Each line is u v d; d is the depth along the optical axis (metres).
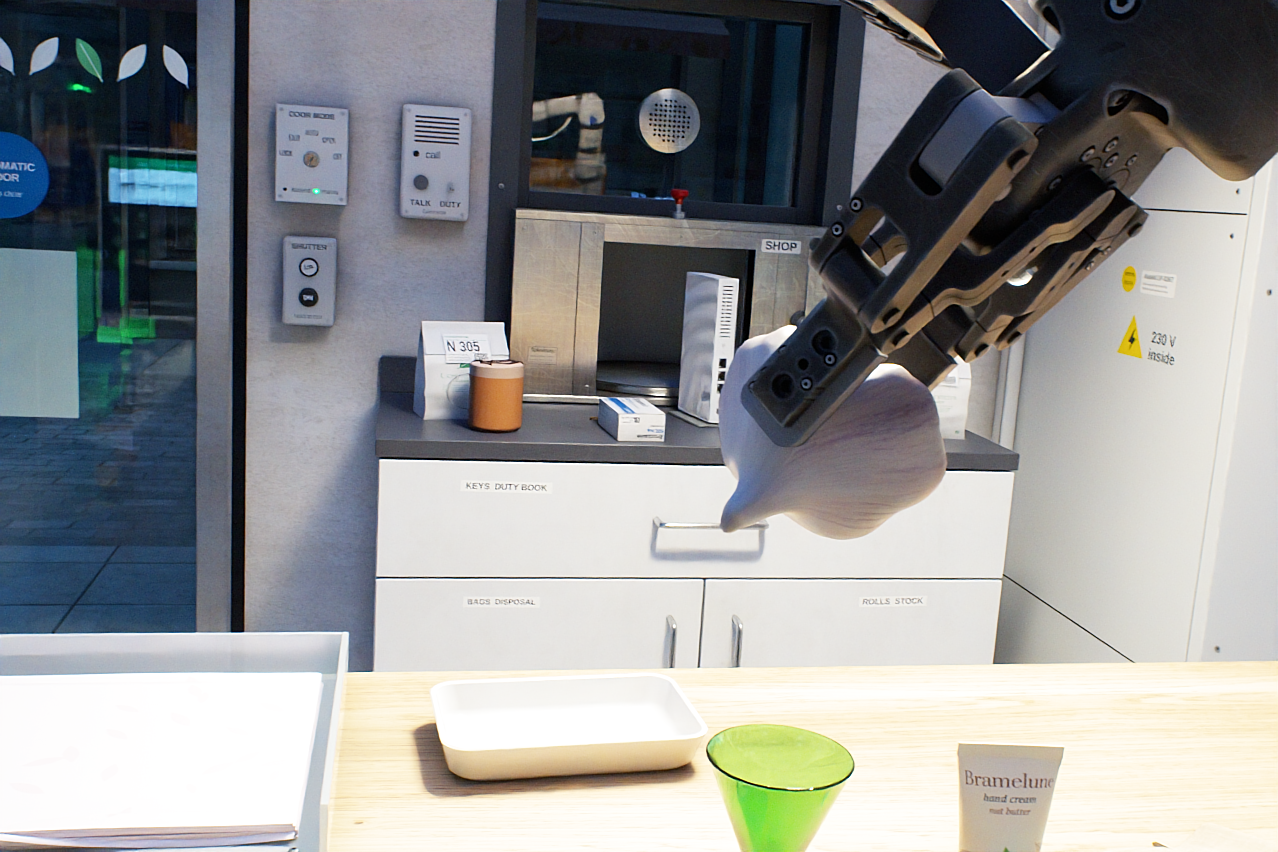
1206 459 1.795
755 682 1.084
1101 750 0.992
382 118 2.074
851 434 0.350
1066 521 2.163
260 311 2.092
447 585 1.825
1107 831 0.862
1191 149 0.305
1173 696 1.114
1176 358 1.871
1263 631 1.810
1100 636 2.050
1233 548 1.775
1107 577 2.035
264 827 0.766
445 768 0.891
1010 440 2.350
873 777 0.920
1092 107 0.296
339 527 2.182
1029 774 0.664
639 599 1.885
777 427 0.344
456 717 0.958
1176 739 1.023
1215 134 0.295
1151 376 1.932
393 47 2.058
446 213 2.087
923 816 0.867
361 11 2.039
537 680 0.983
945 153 0.285
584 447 1.827
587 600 1.870
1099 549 2.060
